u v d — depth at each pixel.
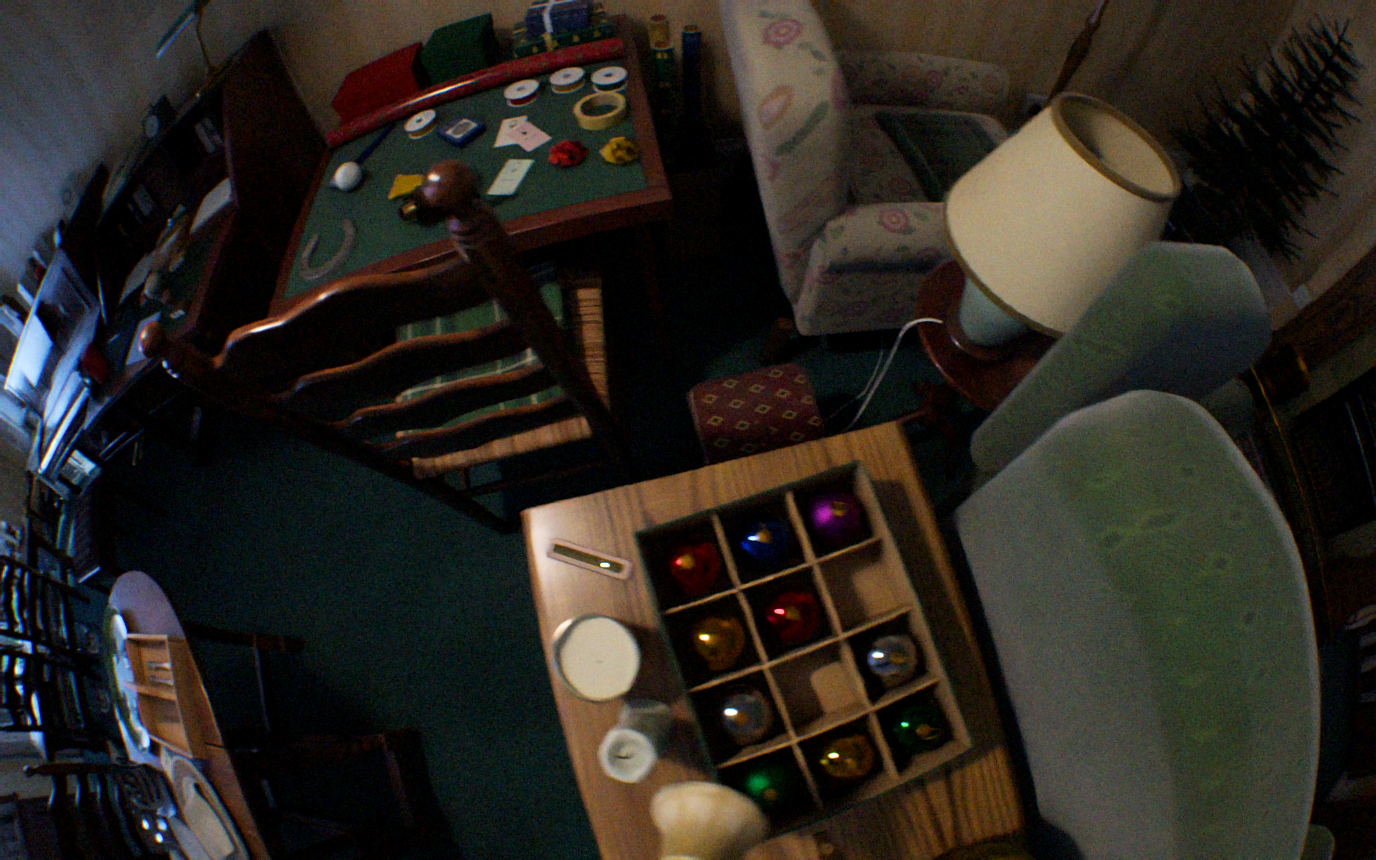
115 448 0.912
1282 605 0.198
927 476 1.326
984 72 1.220
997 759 0.444
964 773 0.438
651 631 0.475
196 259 0.564
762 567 0.463
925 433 1.372
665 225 1.354
